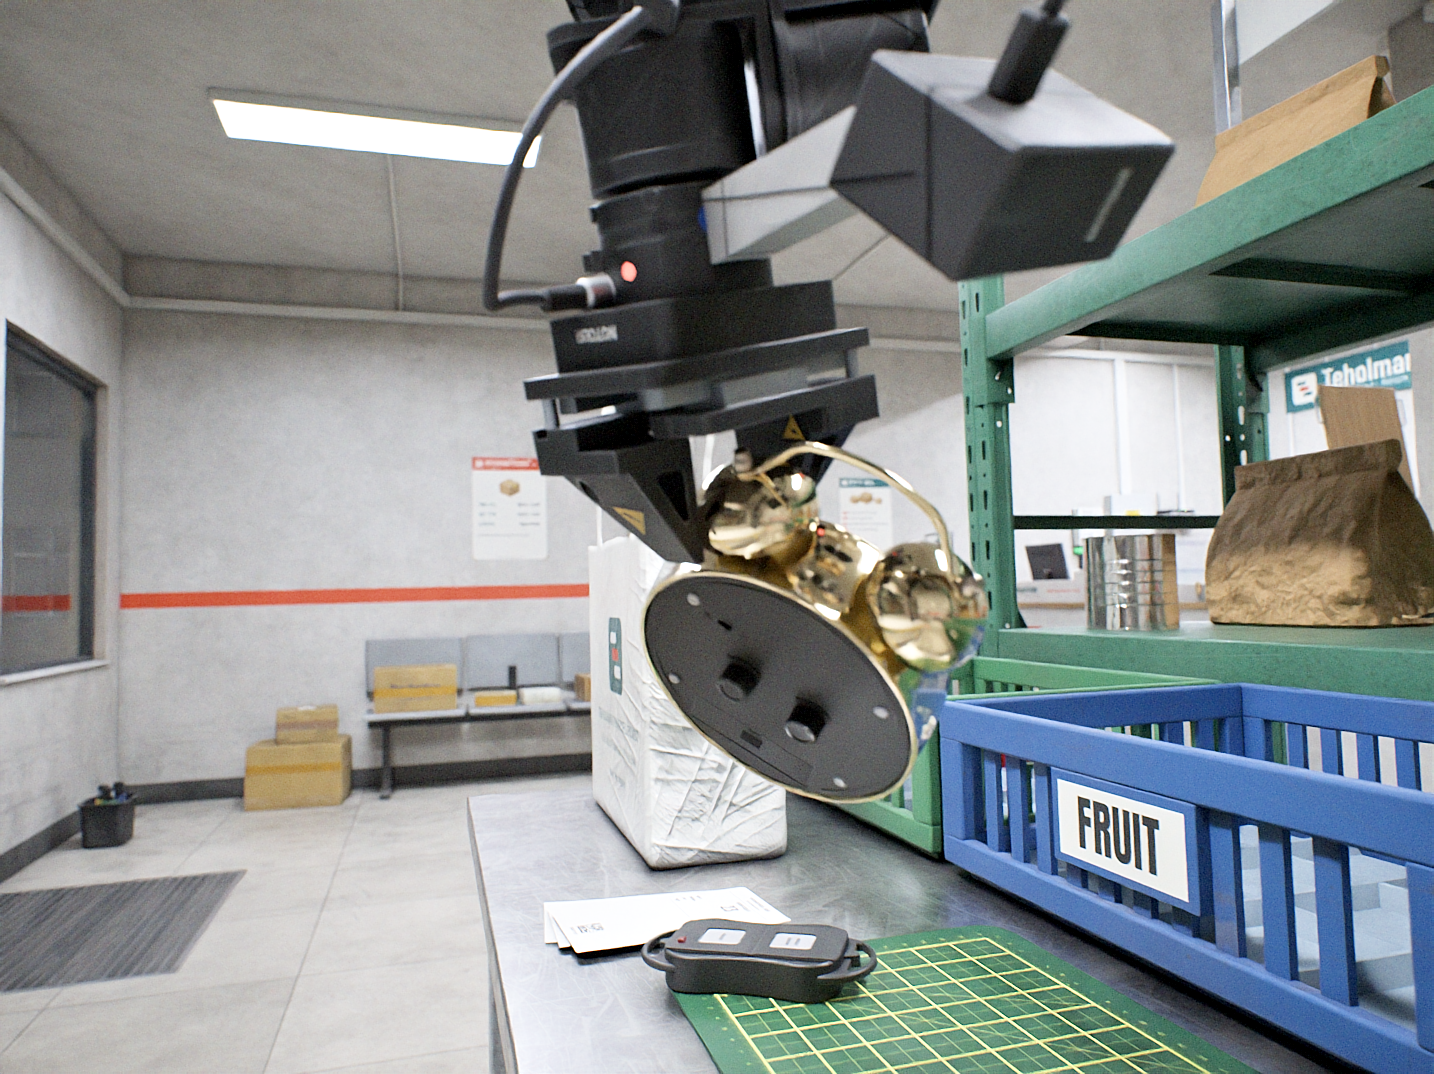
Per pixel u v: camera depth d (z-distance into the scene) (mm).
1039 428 6745
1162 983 525
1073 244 233
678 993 521
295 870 3728
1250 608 1133
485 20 3162
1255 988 457
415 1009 2428
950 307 6521
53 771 4165
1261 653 832
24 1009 2488
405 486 5516
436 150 3974
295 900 3349
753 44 306
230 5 3049
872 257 5503
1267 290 1162
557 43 298
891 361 6448
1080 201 221
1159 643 948
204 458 5228
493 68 3448
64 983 2651
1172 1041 452
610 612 927
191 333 5248
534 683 5610
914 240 218
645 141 298
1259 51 1369
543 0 3064
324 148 4021
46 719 4094
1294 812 436
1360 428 4161
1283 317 1283
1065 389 6826
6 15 3071
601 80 298
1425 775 2215
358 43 3273
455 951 2823
